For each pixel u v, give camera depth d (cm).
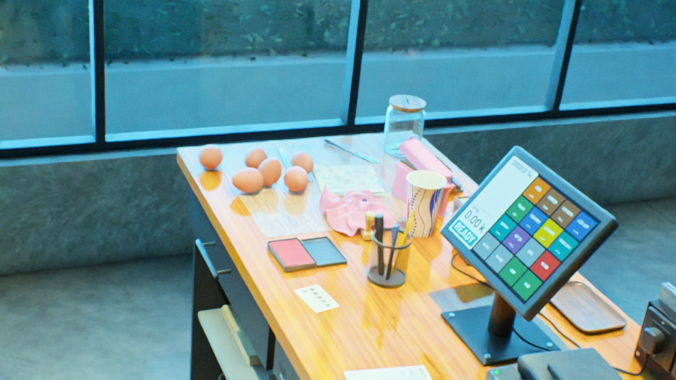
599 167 445.6
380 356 167.1
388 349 169.3
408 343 171.5
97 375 304.2
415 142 221.3
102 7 329.2
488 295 189.2
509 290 160.2
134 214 362.6
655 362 168.5
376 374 161.3
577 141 432.9
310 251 198.1
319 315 177.1
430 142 401.3
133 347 319.5
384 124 396.4
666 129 451.3
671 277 397.8
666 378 166.2
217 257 222.7
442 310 182.6
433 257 201.2
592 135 434.8
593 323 182.4
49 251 355.8
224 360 242.3
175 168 360.6
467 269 197.9
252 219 209.2
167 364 312.8
